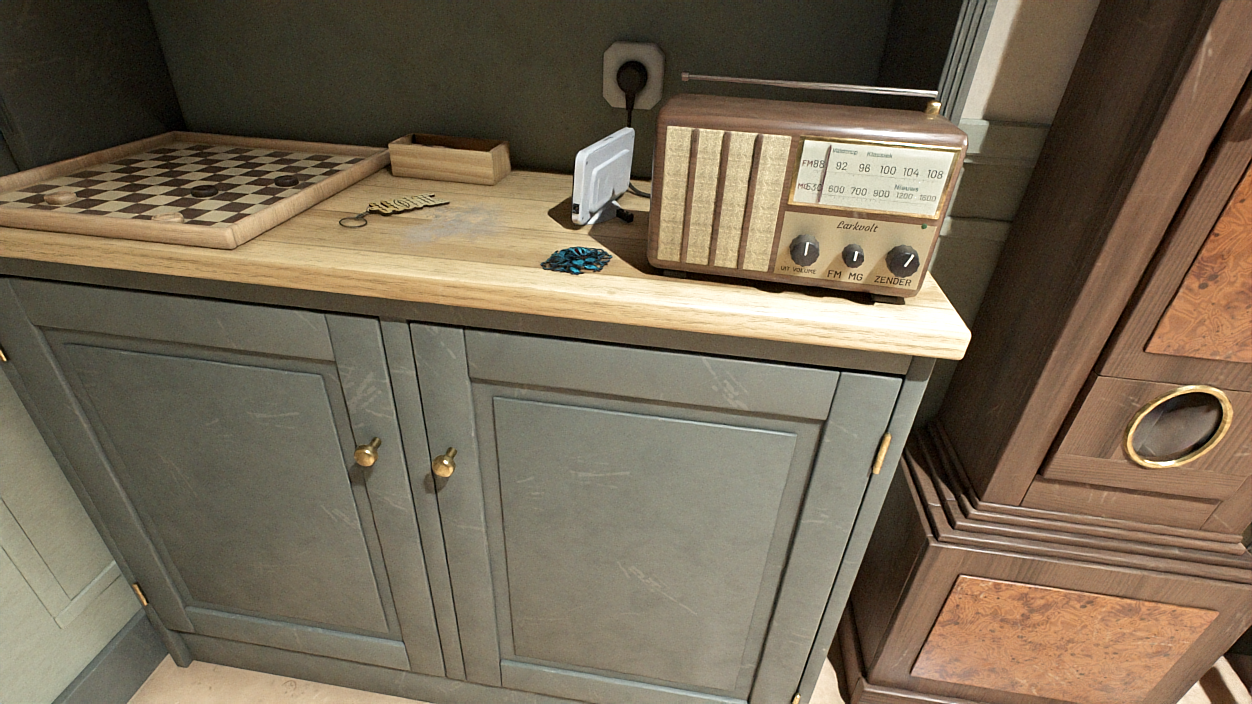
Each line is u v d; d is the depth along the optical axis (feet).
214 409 2.505
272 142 3.043
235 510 2.830
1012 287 2.780
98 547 3.276
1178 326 2.245
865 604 3.677
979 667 3.249
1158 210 2.100
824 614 2.600
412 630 3.108
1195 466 2.550
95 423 2.684
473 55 2.829
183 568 3.142
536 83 2.852
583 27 2.702
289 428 2.498
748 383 2.051
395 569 2.866
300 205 2.360
